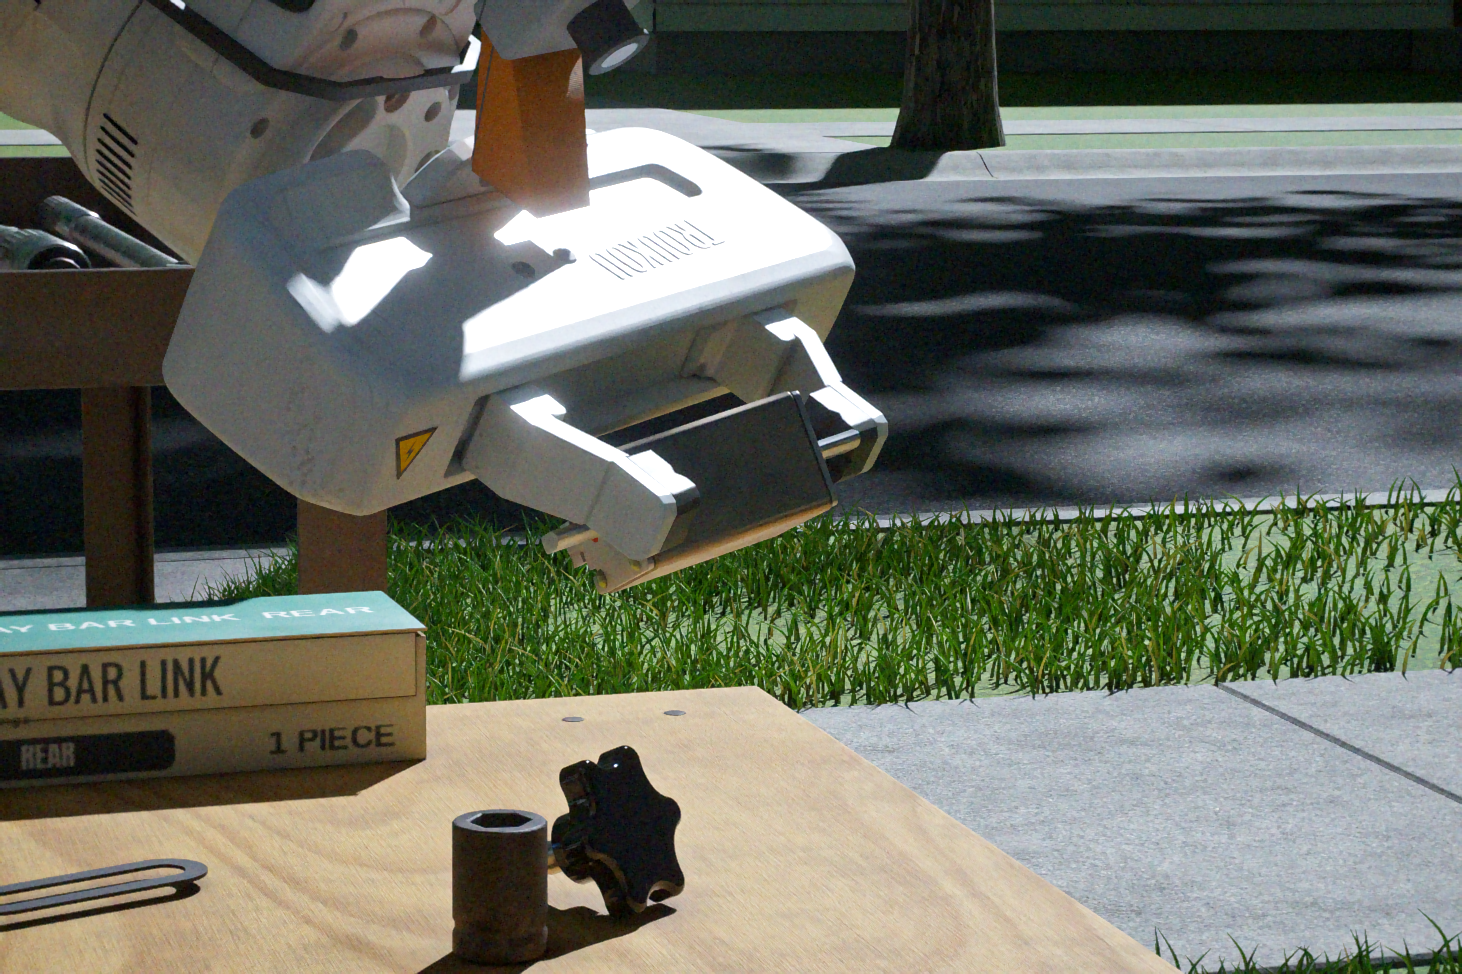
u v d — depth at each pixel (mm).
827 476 820
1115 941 998
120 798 1155
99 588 2006
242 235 774
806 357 866
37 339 1299
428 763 1206
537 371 795
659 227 873
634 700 1308
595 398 846
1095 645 4564
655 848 1023
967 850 1096
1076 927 1012
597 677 4447
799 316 893
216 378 781
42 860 1077
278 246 775
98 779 1175
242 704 1185
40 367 1301
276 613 1223
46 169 1957
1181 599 5036
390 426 758
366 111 859
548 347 799
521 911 968
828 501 819
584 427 836
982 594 4962
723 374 878
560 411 791
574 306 819
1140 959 980
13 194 1954
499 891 965
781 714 1286
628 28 814
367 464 763
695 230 880
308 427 764
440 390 766
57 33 862
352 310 776
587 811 1007
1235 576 5197
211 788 1169
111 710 1171
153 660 1173
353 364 756
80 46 856
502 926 967
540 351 797
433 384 765
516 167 829
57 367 1303
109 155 863
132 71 850
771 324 870
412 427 764
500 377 783
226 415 781
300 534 1337
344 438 759
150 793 1162
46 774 1170
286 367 765
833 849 1096
